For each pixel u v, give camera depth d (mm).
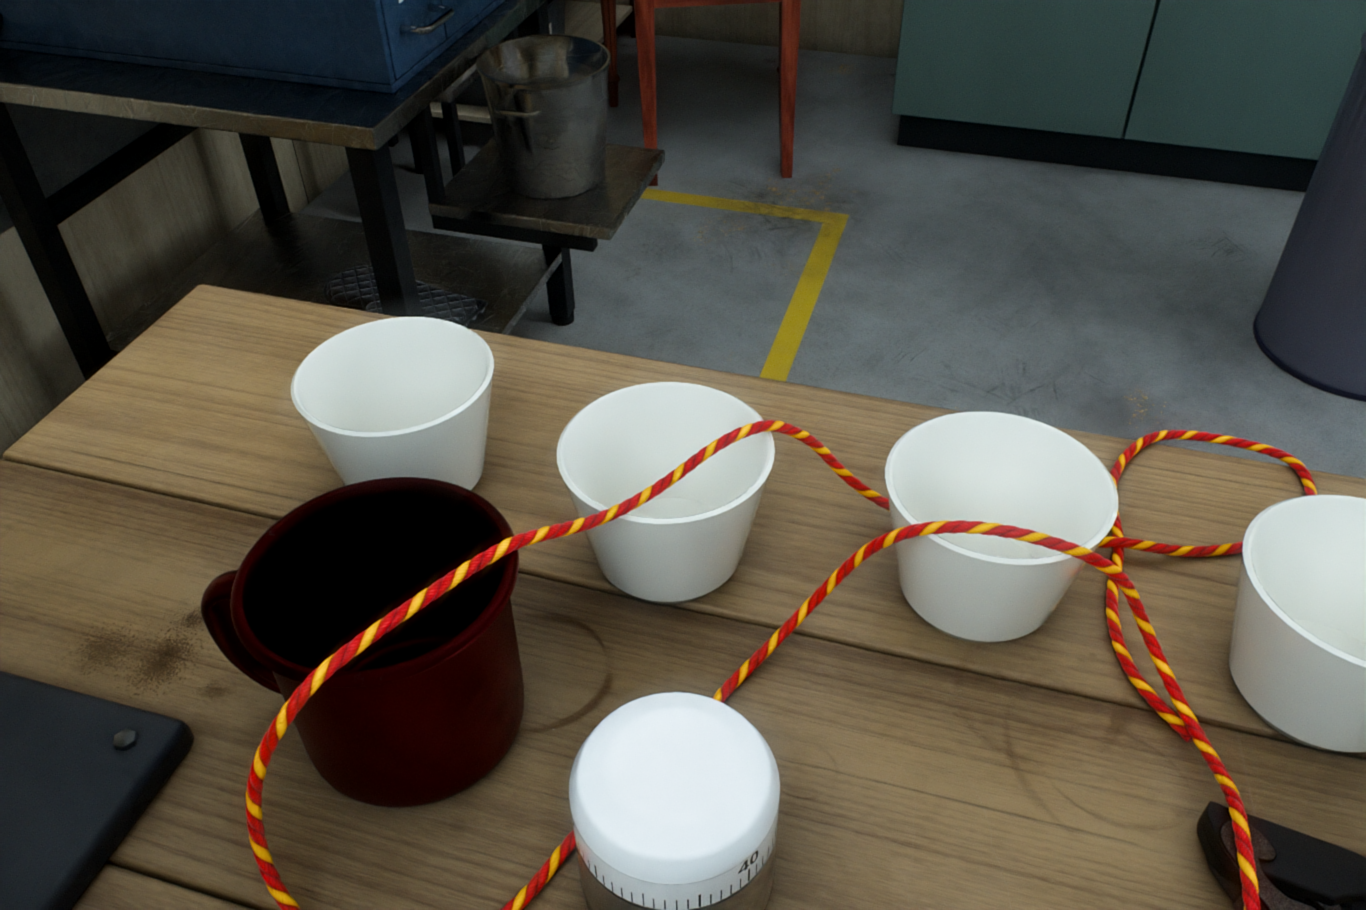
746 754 323
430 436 445
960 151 2734
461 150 2353
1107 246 2390
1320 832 368
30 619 446
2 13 1525
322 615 399
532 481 504
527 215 1590
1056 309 2211
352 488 382
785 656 427
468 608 418
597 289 2290
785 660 425
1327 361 1973
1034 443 439
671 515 476
